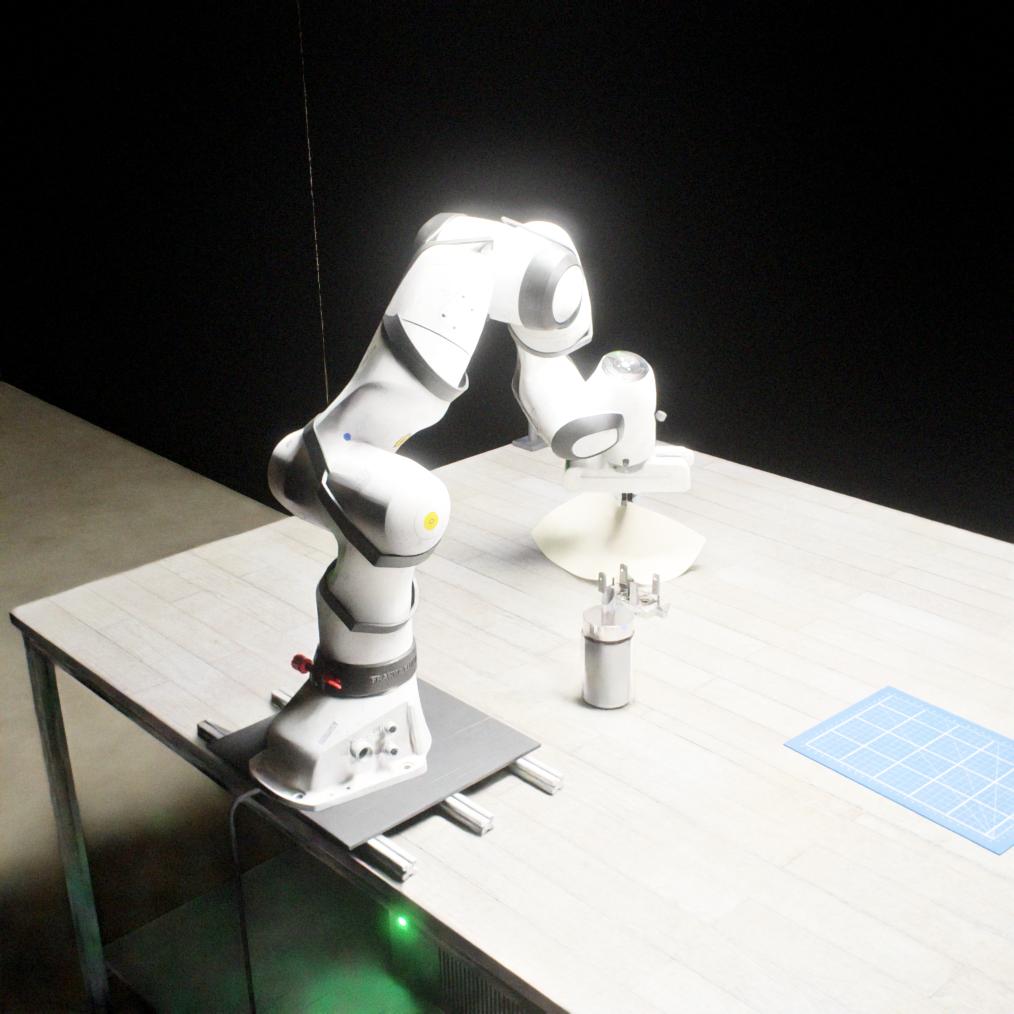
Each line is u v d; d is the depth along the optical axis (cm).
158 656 191.1
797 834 149.1
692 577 212.5
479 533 230.7
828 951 131.3
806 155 279.5
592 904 138.6
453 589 210.0
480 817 149.8
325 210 411.5
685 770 161.4
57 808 218.9
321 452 147.9
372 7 369.0
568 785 158.9
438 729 166.2
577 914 137.2
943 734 167.4
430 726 166.9
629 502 214.2
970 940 132.4
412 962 220.6
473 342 150.9
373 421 150.3
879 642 190.9
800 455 302.1
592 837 149.3
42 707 209.9
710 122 295.3
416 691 159.3
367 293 407.2
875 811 152.9
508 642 193.0
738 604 203.1
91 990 231.4
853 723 170.2
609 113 316.2
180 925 239.0
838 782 158.4
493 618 200.3
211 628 199.0
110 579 215.9
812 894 139.4
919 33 253.8
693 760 163.4
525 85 334.0
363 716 153.3
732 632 194.6
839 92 269.8
